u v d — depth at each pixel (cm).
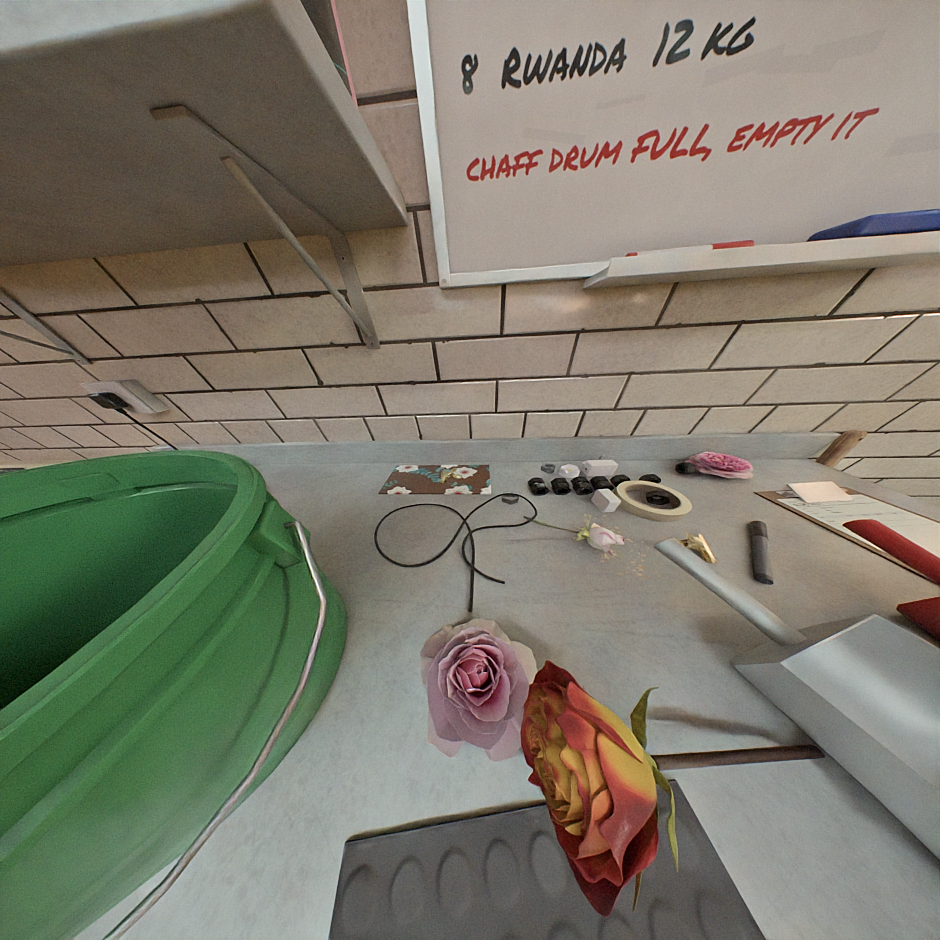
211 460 17.1
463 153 23.9
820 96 20.7
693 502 38.8
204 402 49.7
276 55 11.3
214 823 8.9
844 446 46.8
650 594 25.7
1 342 42.3
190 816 10.3
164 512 20.9
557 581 27.6
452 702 16.5
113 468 17.8
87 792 6.1
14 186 18.7
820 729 14.4
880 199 24.7
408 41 20.4
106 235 26.8
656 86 20.8
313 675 16.9
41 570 17.9
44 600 18.2
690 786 14.8
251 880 12.9
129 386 45.5
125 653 6.2
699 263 24.9
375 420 50.9
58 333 40.6
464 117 22.4
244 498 11.9
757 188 24.6
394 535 35.6
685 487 42.6
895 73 19.8
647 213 26.3
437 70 20.7
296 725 16.1
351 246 30.4
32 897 6.1
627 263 25.2
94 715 6.2
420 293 33.7
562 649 21.6
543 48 19.8
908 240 23.0
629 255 25.8
